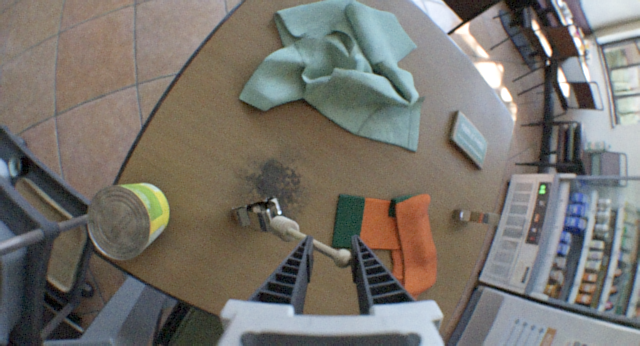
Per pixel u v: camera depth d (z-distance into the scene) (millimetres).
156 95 886
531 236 1370
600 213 1060
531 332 1014
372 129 420
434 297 490
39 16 555
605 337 565
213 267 327
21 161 478
